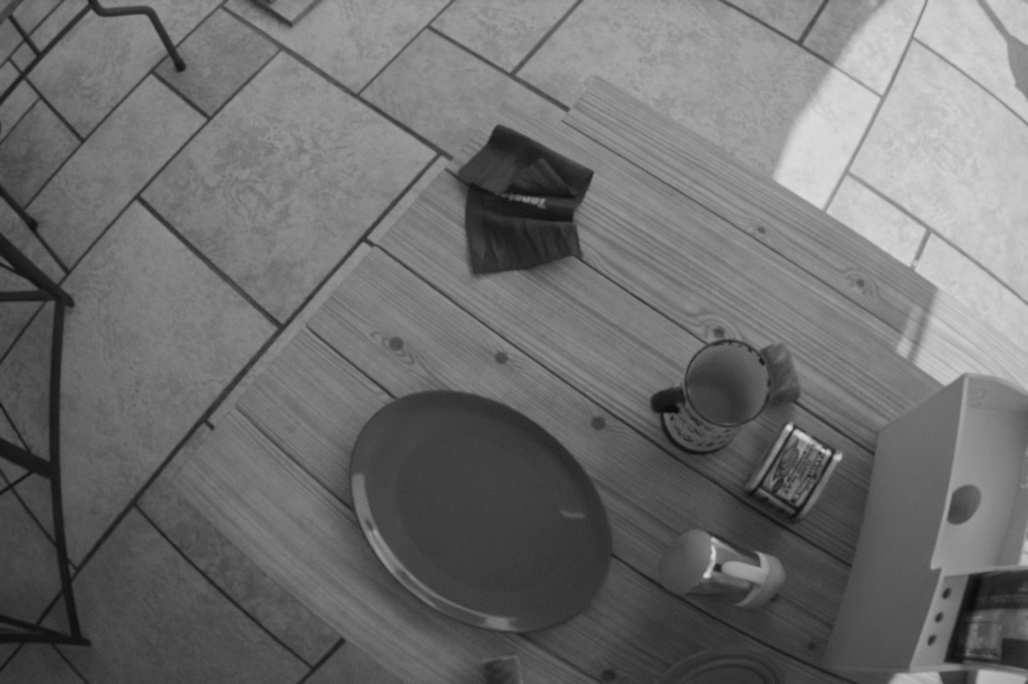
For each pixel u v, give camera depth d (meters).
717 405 0.938
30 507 1.565
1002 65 2.092
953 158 1.943
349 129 2.043
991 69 2.084
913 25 2.163
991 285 1.762
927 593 0.570
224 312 1.820
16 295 1.763
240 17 2.248
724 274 1.024
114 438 1.670
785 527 0.866
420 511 0.892
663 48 2.131
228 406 1.711
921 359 1.236
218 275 1.870
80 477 1.617
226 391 1.733
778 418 0.930
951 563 0.674
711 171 1.426
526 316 1.009
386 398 0.964
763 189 1.406
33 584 1.453
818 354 0.965
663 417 0.925
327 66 2.142
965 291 1.761
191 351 1.775
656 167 1.434
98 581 1.486
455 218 1.076
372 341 1.000
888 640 0.601
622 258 1.041
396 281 1.037
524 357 0.984
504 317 1.009
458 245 1.058
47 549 1.512
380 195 1.952
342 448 0.935
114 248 1.906
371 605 0.841
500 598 0.837
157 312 1.822
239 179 1.987
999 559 0.660
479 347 0.992
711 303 1.007
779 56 2.110
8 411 1.688
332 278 1.853
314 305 1.823
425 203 1.088
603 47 2.138
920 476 0.724
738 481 0.896
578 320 1.004
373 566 0.865
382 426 0.931
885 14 2.182
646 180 1.423
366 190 1.960
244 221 1.931
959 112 2.012
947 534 0.695
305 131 2.046
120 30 2.252
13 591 1.431
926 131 1.986
